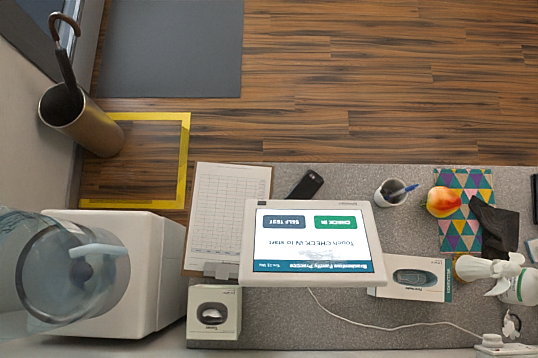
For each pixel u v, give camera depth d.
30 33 1.479
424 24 2.147
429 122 2.001
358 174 1.001
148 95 2.023
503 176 1.002
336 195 0.987
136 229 0.903
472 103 2.030
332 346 0.899
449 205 0.903
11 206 1.391
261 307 0.920
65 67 1.371
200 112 2.006
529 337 0.903
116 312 0.857
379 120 2.001
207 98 2.025
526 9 2.186
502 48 2.116
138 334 0.848
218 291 0.808
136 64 2.067
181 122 1.992
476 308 0.921
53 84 1.661
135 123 1.990
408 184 0.995
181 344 0.947
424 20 2.154
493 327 0.909
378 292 0.848
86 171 1.926
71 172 1.822
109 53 2.084
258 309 0.919
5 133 1.350
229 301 0.804
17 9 1.387
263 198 0.980
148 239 0.904
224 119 1.997
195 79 2.046
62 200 1.761
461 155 1.959
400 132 1.986
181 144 1.963
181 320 1.354
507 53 2.109
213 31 2.119
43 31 1.570
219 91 2.030
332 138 1.976
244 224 0.764
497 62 2.094
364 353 0.870
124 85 2.037
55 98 1.587
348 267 0.689
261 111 2.009
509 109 2.025
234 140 1.970
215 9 2.154
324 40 2.114
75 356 0.780
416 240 0.960
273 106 2.016
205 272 0.929
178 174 1.924
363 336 0.905
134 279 0.875
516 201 0.986
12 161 1.394
